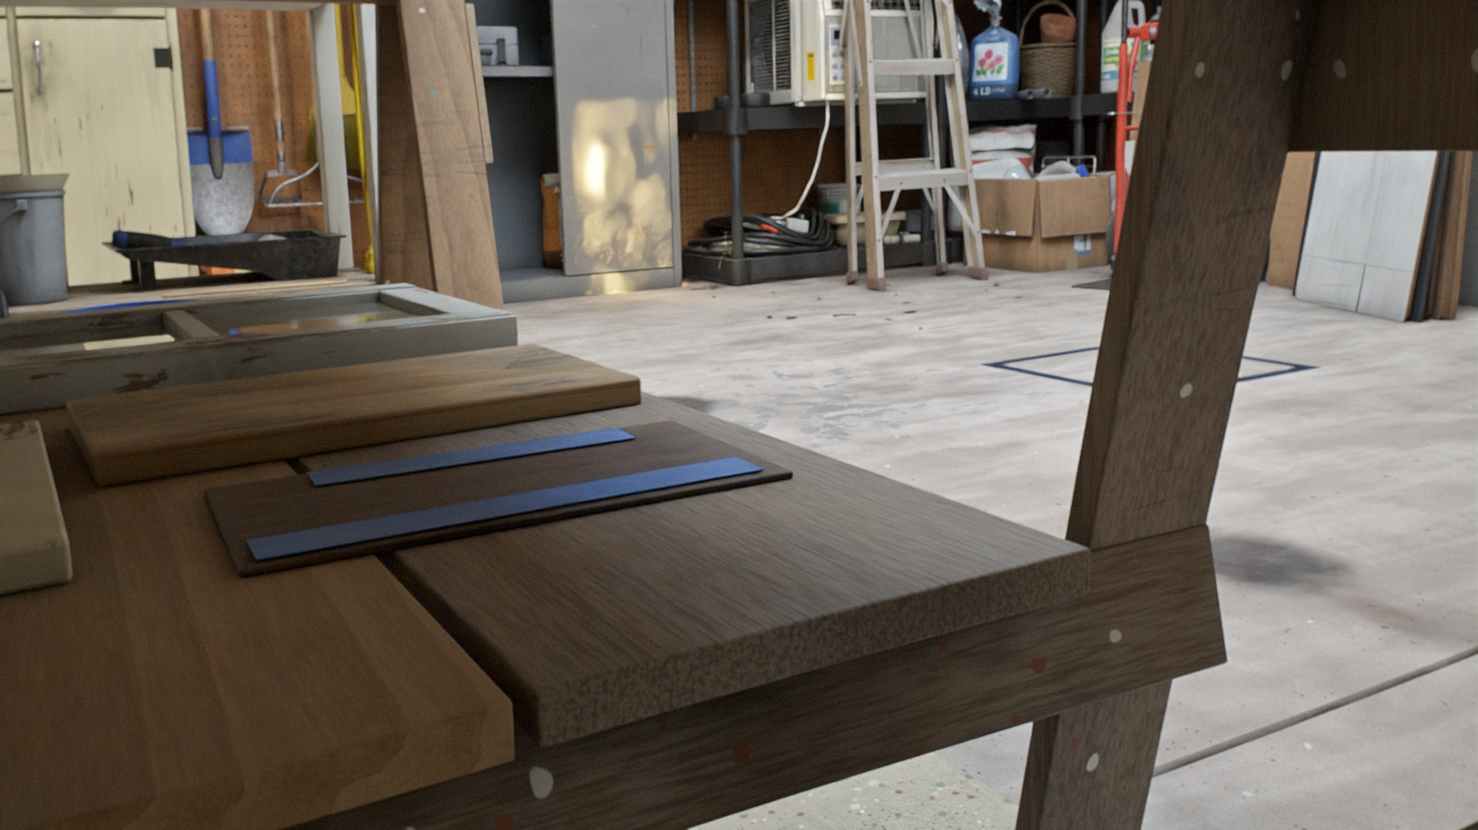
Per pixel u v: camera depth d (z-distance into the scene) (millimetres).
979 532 641
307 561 630
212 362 1116
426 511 693
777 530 656
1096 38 5497
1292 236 3865
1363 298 3355
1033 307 3722
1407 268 3191
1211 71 610
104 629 558
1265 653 1257
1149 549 700
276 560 626
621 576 596
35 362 1050
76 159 3581
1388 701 1146
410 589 627
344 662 510
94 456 795
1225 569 1494
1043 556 602
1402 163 3256
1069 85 5253
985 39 5095
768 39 4800
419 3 1709
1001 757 1066
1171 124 609
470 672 494
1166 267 639
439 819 517
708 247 4910
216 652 527
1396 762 1038
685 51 5026
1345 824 951
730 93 4492
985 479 1911
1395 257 3242
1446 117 579
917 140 5633
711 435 875
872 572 588
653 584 583
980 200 4835
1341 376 2566
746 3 4804
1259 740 1083
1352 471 1884
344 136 4340
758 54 4820
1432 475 1848
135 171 3657
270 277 2470
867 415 2378
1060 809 745
